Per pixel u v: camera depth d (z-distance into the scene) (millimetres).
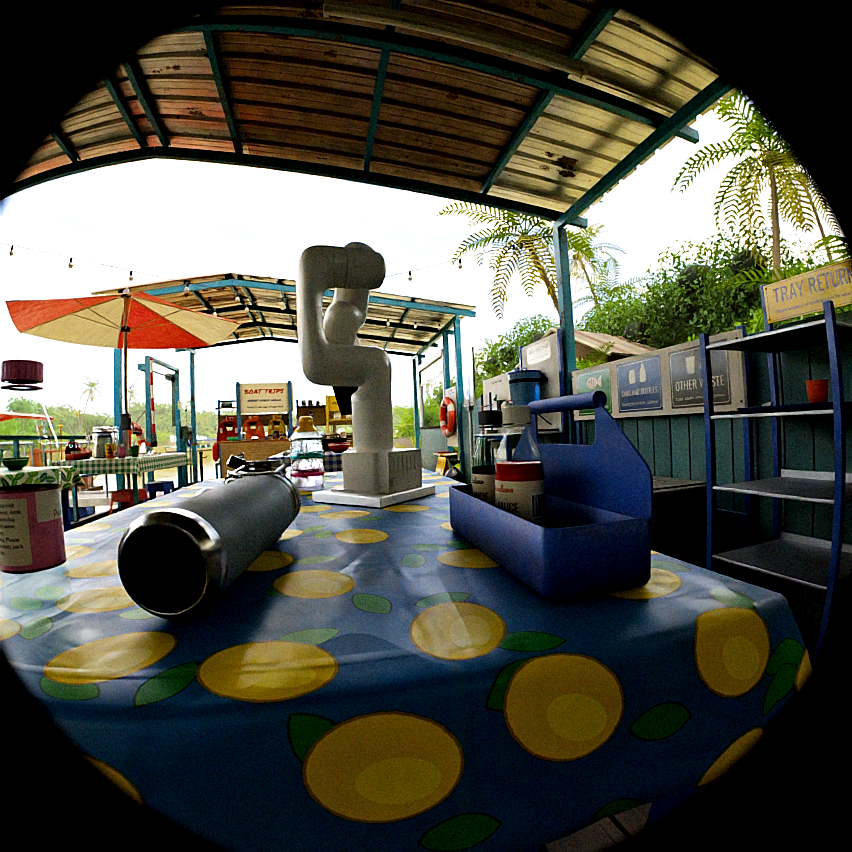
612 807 211
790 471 1448
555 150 2517
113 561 408
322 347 732
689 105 1755
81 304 3257
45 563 273
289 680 202
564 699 208
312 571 376
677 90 1842
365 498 699
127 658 216
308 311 729
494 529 372
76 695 172
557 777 202
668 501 1611
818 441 1376
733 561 1315
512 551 336
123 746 162
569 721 207
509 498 395
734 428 1768
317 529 547
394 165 2839
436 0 1543
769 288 1475
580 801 204
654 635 228
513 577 343
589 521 379
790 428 1497
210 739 172
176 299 5545
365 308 927
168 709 174
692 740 221
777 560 1257
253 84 2097
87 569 377
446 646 235
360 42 1681
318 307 740
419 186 2902
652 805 295
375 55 1895
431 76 2019
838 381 951
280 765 176
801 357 1432
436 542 461
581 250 18051
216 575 269
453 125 2392
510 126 2384
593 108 2109
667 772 218
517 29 1664
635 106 1944
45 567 273
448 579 345
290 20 1584
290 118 2393
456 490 484
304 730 181
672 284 18313
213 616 279
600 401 360
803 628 1357
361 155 2773
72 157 2354
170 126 2417
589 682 212
